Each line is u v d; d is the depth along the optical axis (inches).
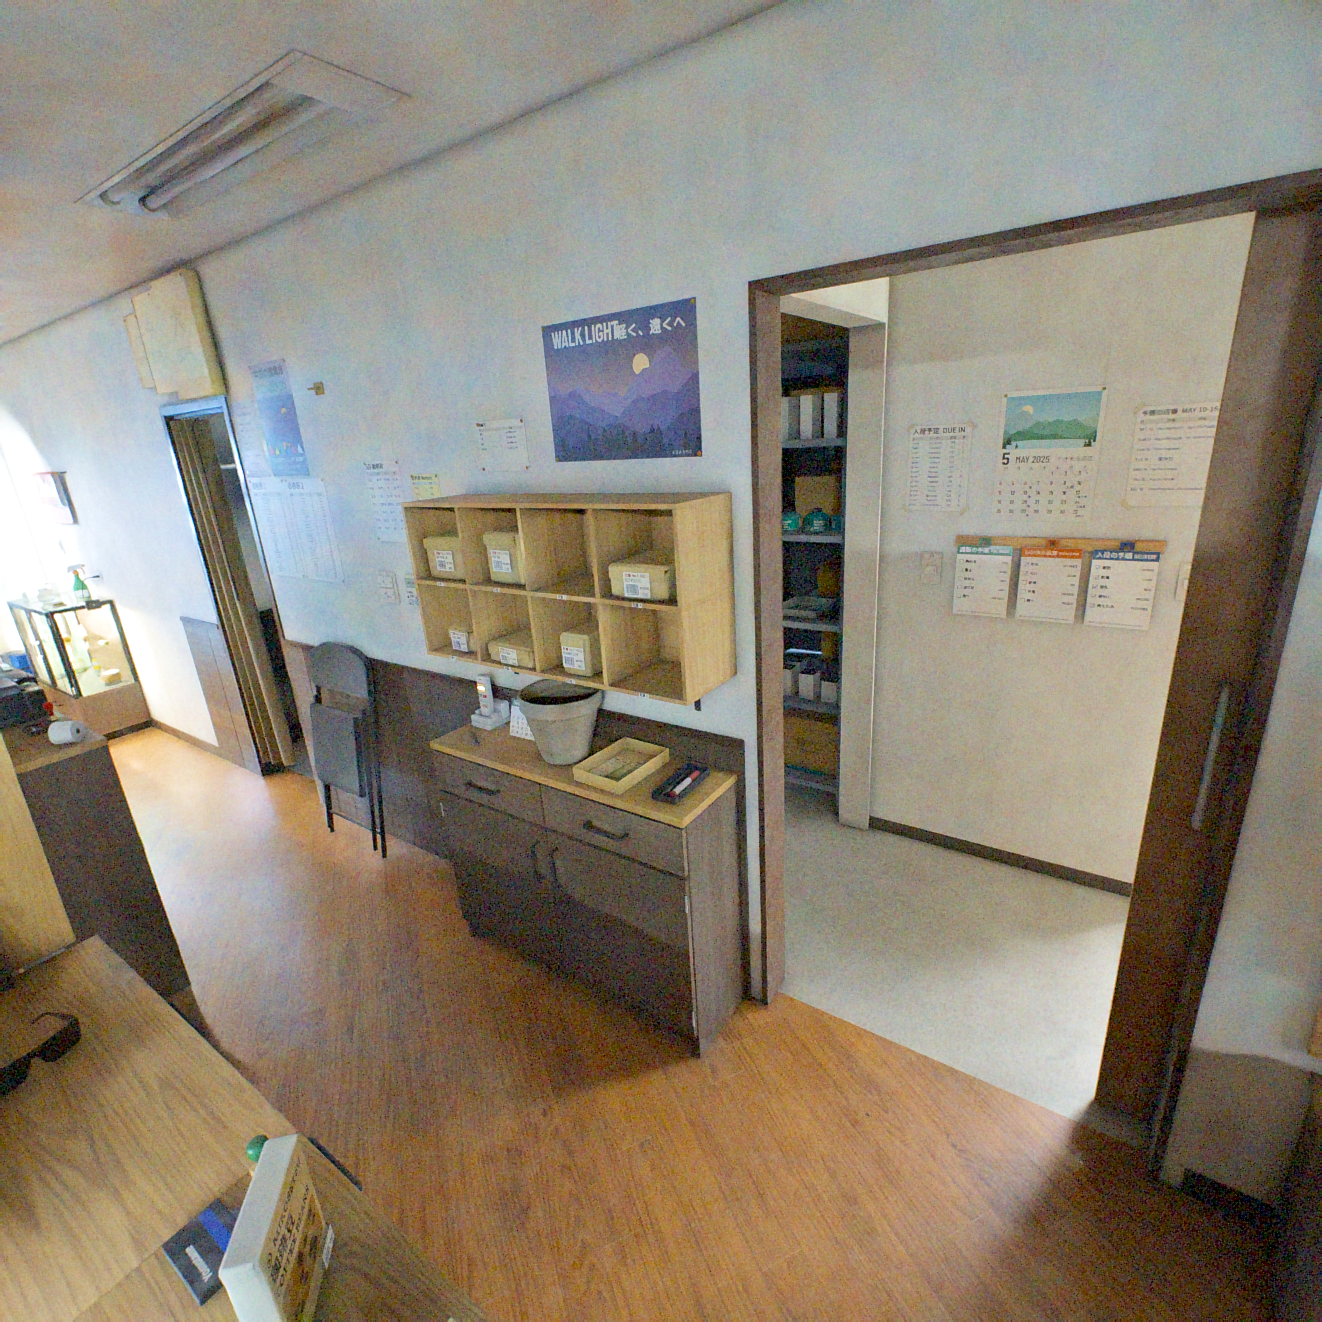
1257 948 52.73
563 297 71.25
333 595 114.38
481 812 86.99
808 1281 56.88
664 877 71.13
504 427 81.20
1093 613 90.03
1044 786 100.88
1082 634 92.26
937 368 92.77
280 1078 78.63
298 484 110.37
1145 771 92.79
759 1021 82.04
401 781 118.86
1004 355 87.99
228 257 103.06
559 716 76.06
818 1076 74.65
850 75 51.09
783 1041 79.17
